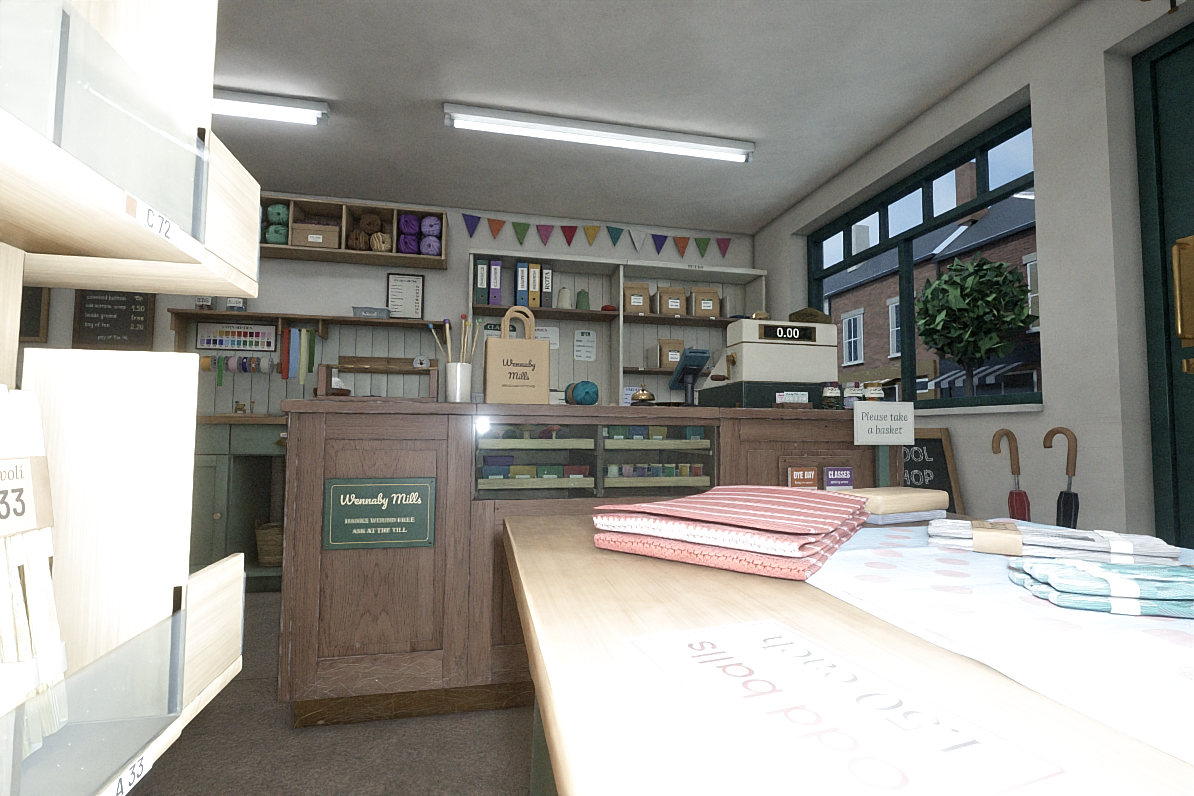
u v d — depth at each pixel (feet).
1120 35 5.795
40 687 0.767
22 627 0.748
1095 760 0.543
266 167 10.310
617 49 7.059
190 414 0.900
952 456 7.712
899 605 1.019
